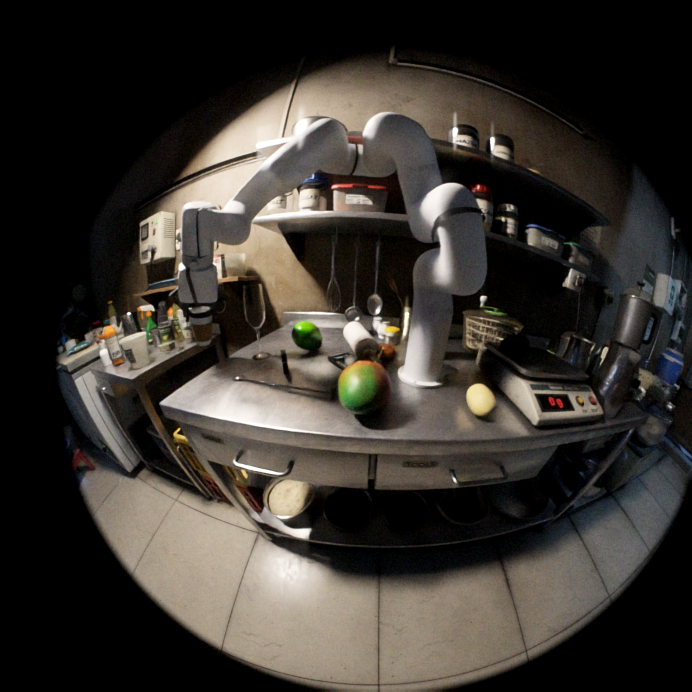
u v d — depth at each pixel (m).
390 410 0.360
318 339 0.573
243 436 0.294
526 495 0.769
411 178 0.266
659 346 0.943
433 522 0.687
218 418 0.279
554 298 0.837
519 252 0.615
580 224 0.539
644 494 0.632
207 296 0.359
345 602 0.466
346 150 0.259
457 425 0.332
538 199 0.535
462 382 0.490
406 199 0.302
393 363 0.565
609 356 0.345
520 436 0.306
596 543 0.517
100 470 0.459
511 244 0.547
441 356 0.437
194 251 0.256
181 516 0.576
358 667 0.218
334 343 0.688
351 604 0.461
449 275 0.294
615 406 0.326
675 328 0.800
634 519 0.513
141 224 0.462
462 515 0.700
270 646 0.227
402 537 0.626
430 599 0.489
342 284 0.824
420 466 0.337
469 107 0.415
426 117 0.467
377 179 0.623
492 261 0.775
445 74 0.307
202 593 0.310
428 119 0.473
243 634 0.232
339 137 0.215
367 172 0.326
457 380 0.498
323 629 0.348
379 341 0.752
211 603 0.291
